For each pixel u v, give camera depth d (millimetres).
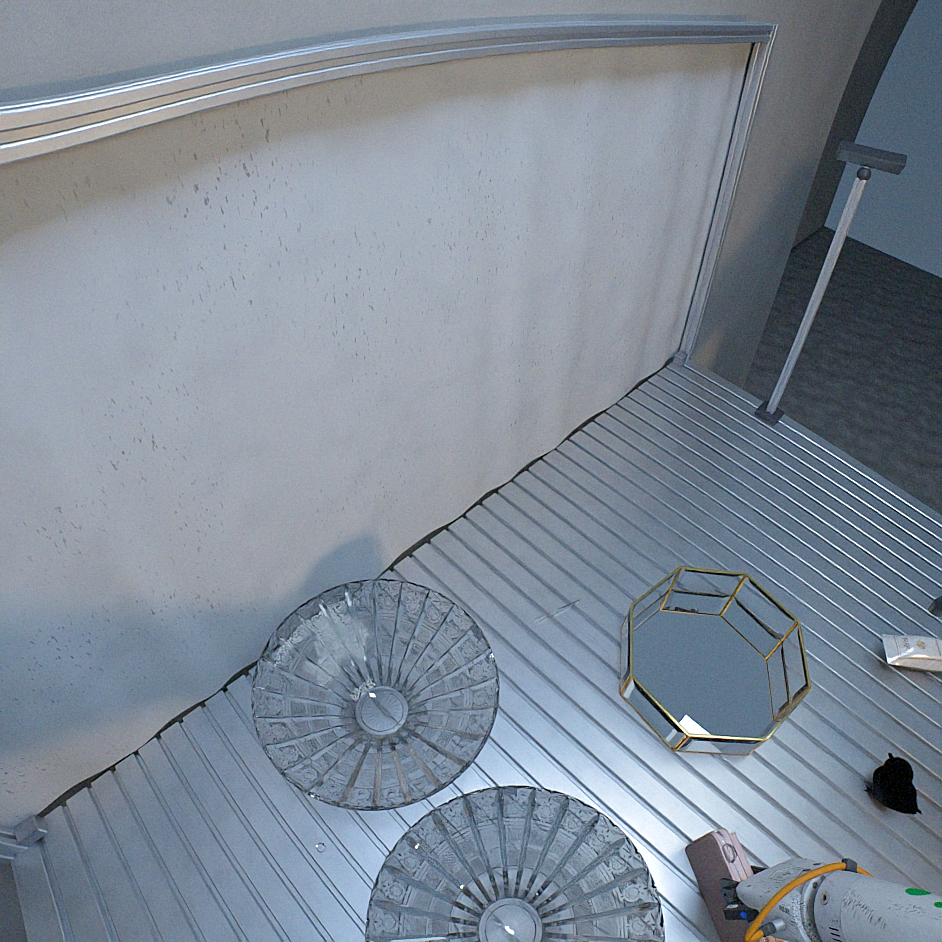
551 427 1234
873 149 903
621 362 1307
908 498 1209
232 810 769
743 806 779
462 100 618
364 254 664
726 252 1588
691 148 1035
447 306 808
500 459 1160
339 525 904
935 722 850
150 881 690
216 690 895
